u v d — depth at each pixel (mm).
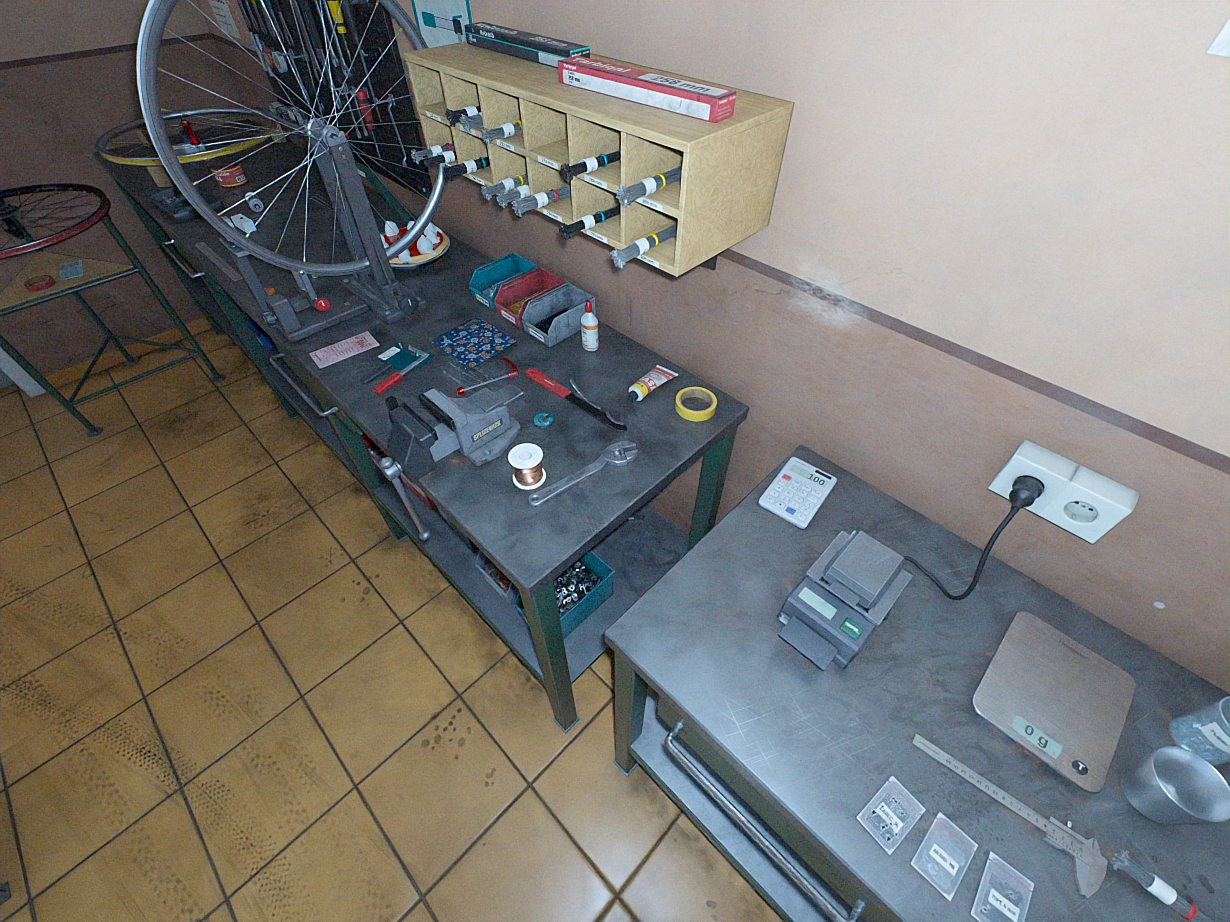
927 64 670
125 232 2479
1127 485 763
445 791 1466
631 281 1273
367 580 1899
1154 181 587
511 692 1641
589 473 1051
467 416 1015
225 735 1560
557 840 1393
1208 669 819
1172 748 693
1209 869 666
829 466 1112
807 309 977
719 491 1402
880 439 1016
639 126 728
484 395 1082
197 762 1513
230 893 1321
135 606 1830
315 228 1780
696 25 846
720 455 1270
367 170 1763
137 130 2245
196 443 2345
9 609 1822
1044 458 802
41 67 2060
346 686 1653
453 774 1493
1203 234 582
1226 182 551
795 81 788
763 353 1106
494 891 1323
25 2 1957
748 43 806
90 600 1845
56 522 2063
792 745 760
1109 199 620
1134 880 659
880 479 1066
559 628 1113
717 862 1362
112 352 2672
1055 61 591
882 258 835
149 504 2121
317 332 1385
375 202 1917
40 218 2045
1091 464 782
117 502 2128
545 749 1536
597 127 850
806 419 1119
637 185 762
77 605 1832
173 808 1439
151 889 1325
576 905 1306
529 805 1444
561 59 854
